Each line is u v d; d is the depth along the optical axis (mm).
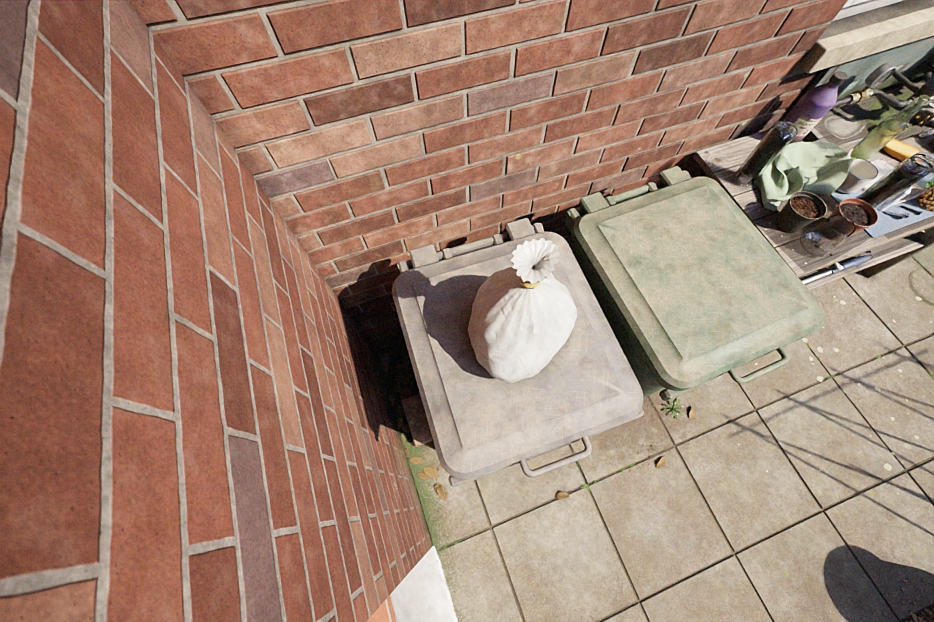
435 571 1582
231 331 527
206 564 341
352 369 1242
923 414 1874
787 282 1024
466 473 842
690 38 987
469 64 830
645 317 992
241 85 706
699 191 1147
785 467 1765
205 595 329
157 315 387
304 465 616
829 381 1933
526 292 721
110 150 404
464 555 1611
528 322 739
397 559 985
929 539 1662
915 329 2054
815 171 1335
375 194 1052
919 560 1630
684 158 1448
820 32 1143
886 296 2131
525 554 1615
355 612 618
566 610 1539
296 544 506
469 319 966
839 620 1541
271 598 416
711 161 1378
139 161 448
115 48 485
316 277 1170
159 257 422
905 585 1594
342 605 580
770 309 990
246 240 696
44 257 288
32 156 309
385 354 1960
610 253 1067
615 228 1086
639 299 1010
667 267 1034
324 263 1222
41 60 356
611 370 921
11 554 211
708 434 1820
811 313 1001
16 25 343
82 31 432
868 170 1290
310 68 723
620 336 1116
